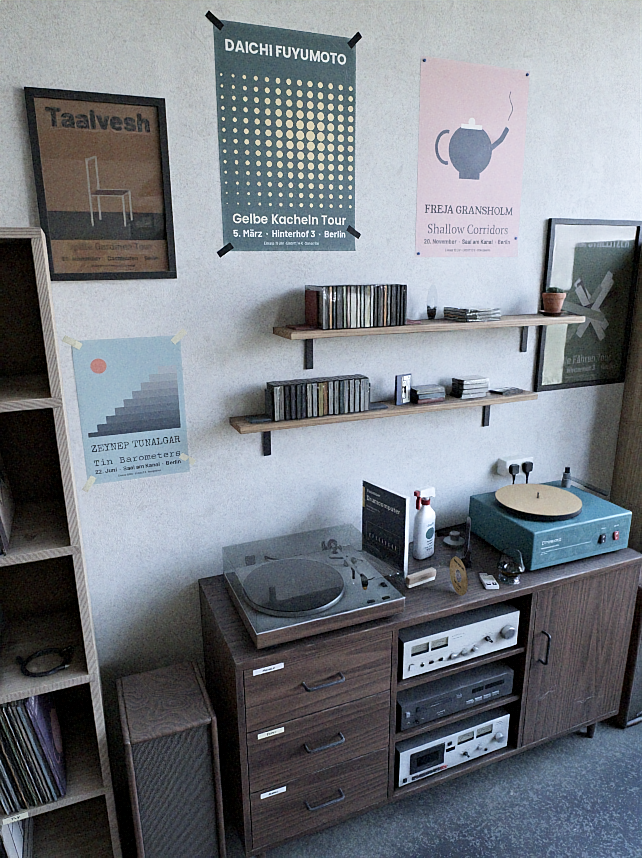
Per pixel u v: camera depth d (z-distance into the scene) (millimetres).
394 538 1942
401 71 1806
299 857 1862
